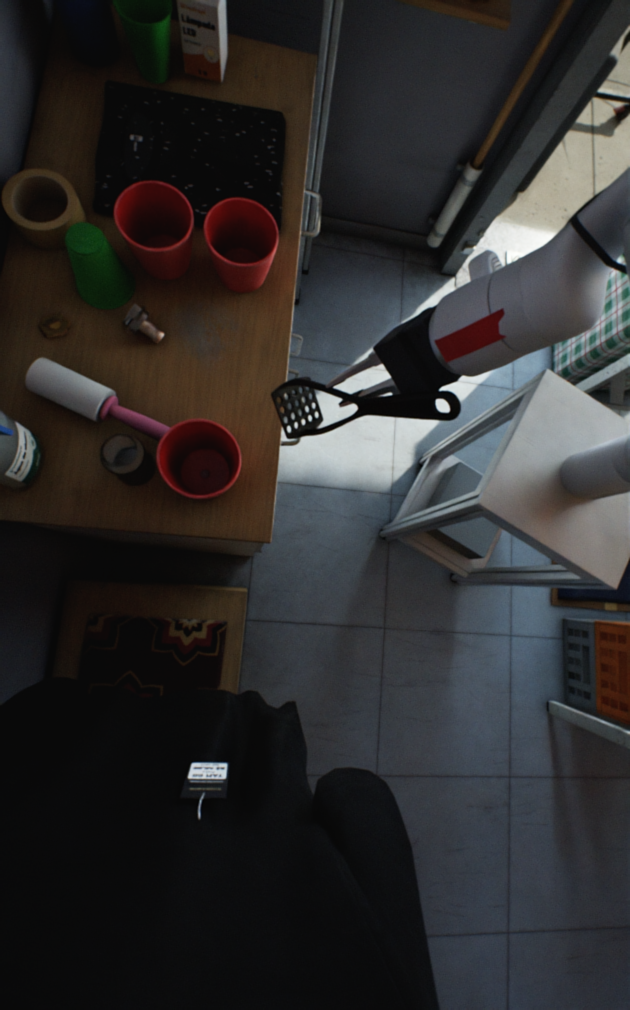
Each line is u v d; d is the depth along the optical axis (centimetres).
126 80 81.0
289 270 80.7
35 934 26.2
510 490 95.0
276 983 25.9
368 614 160.1
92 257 65.1
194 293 77.1
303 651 154.6
